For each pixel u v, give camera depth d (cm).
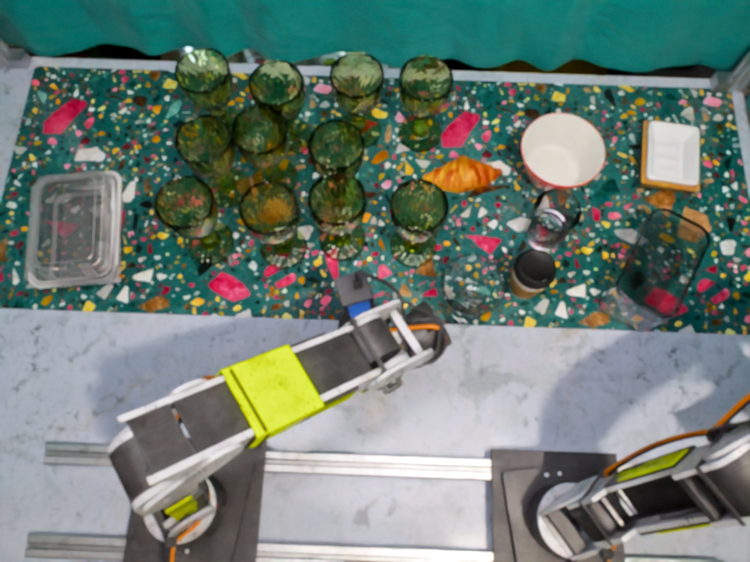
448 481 96.3
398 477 96.5
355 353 64.9
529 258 96.7
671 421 99.4
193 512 71.5
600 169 104.7
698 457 59.9
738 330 104.0
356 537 93.7
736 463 54.2
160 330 103.8
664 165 111.4
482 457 97.5
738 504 54.9
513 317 104.5
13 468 96.6
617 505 77.2
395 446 98.0
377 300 105.4
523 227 109.8
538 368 102.0
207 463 51.4
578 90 119.0
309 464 94.6
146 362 102.0
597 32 114.0
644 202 111.5
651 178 107.9
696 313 104.9
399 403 100.1
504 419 99.4
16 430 98.5
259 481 92.7
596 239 109.1
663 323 104.3
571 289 106.2
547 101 118.1
